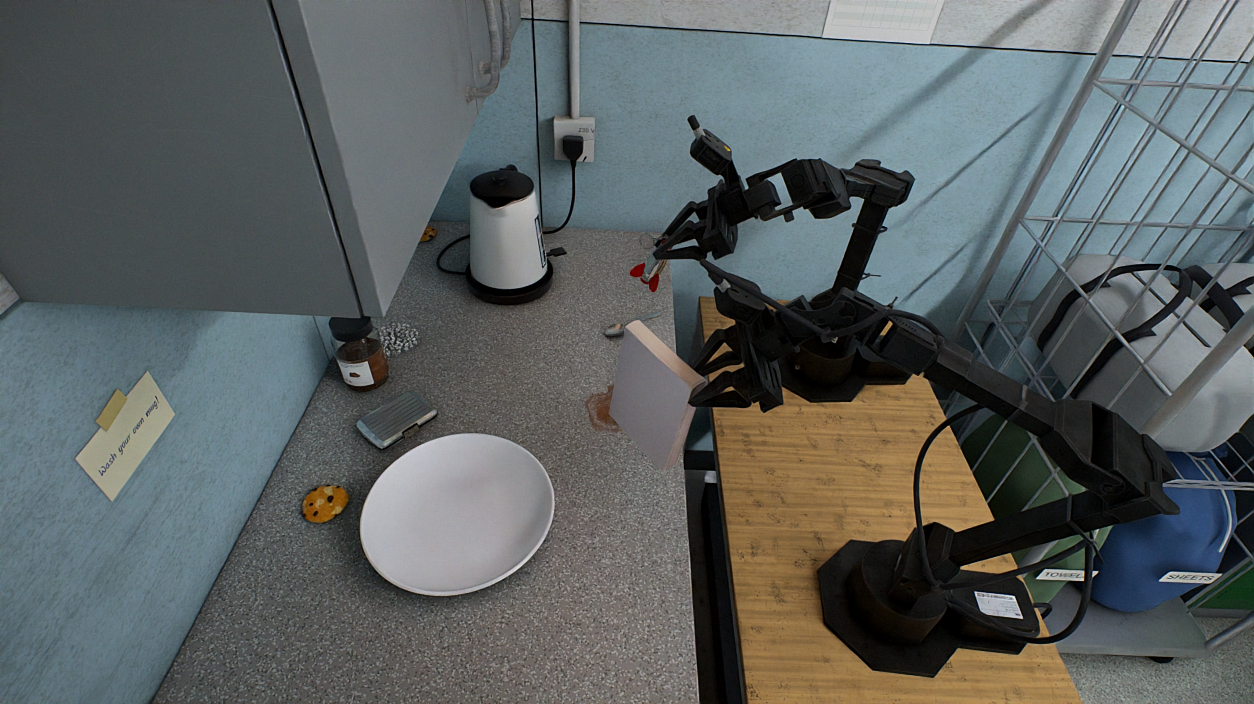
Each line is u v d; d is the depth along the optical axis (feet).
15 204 1.572
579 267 4.560
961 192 4.764
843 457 3.868
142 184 1.533
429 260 4.519
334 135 1.452
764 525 3.483
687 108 4.355
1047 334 4.567
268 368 3.068
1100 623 5.404
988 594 3.064
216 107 1.406
